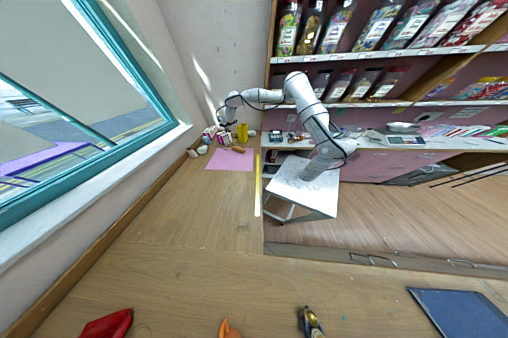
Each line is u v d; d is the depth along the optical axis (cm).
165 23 61.9
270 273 33.4
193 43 68.1
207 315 27.9
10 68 30.6
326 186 56.5
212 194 57.0
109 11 45.9
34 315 26.7
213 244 39.8
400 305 28.0
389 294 29.5
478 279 31.0
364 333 25.2
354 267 33.8
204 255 37.4
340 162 112.0
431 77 68.8
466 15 52.7
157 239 41.7
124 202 47.1
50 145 37.2
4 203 30.8
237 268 34.5
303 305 28.5
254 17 58.1
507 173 156.8
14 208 30.9
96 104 47.3
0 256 25.0
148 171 57.0
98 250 37.3
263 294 30.2
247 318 27.3
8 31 30.1
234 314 27.8
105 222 41.3
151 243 40.7
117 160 53.5
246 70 77.7
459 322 25.1
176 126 91.9
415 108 90.7
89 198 36.8
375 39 54.6
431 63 67.5
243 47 68.0
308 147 94.7
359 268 33.6
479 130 91.2
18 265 26.1
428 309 26.6
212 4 55.6
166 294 30.8
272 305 28.7
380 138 93.9
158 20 57.7
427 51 55.5
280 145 98.1
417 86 74.6
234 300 29.6
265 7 55.2
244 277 32.9
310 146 94.9
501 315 25.6
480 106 85.9
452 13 47.2
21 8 31.5
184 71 79.9
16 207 31.2
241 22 59.8
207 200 54.3
